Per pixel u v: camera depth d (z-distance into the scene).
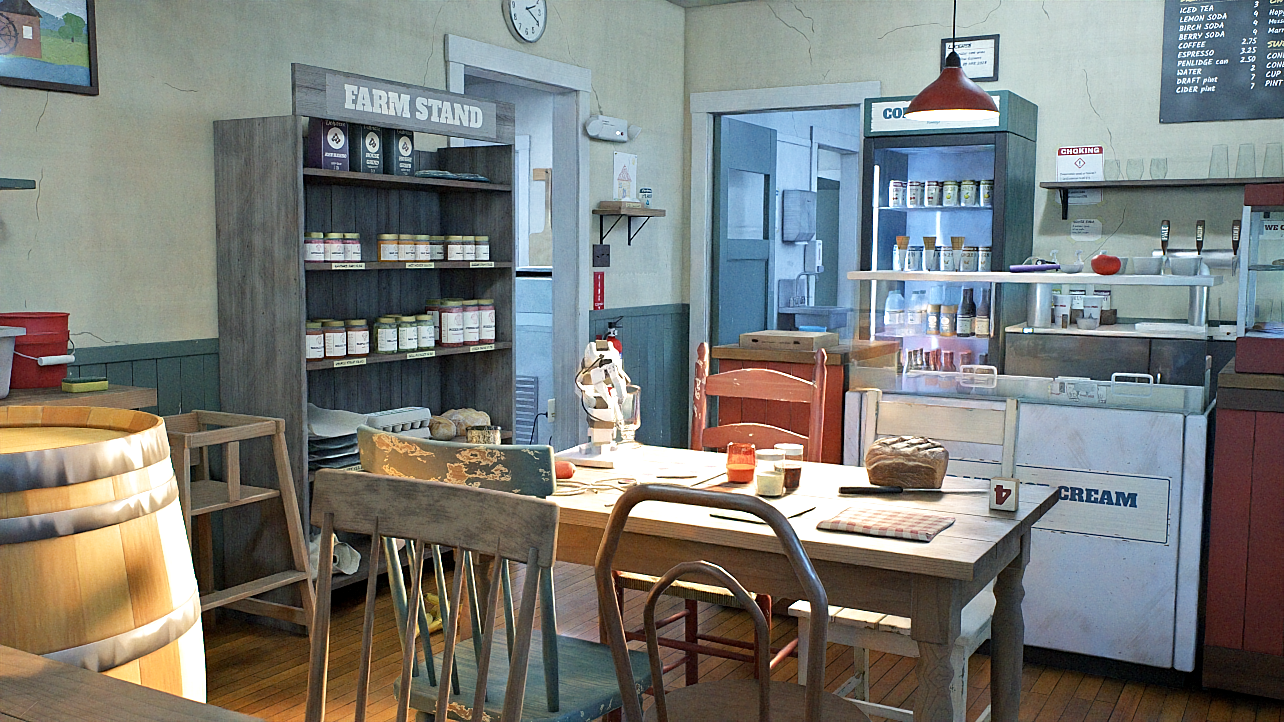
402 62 4.652
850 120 9.017
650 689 2.906
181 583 1.969
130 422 2.148
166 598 1.911
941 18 5.934
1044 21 5.691
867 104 5.506
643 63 6.274
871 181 5.522
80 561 1.767
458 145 4.946
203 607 3.244
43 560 1.727
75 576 1.759
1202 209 5.412
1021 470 3.566
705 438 3.203
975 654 3.701
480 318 4.643
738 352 4.028
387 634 3.852
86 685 1.352
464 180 4.577
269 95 4.079
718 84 6.570
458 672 2.253
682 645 2.847
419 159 4.747
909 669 3.564
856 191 9.213
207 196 3.875
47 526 1.733
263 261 3.806
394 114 4.072
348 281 4.434
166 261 3.751
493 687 2.177
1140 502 3.405
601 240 5.989
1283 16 5.184
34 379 3.073
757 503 1.721
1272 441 3.263
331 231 4.348
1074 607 3.519
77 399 2.898
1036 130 5.712
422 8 4.738
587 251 5.855
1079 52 5.623
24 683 1.356
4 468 1.703
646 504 2.336
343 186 4.386
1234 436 3.309
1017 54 5.765
